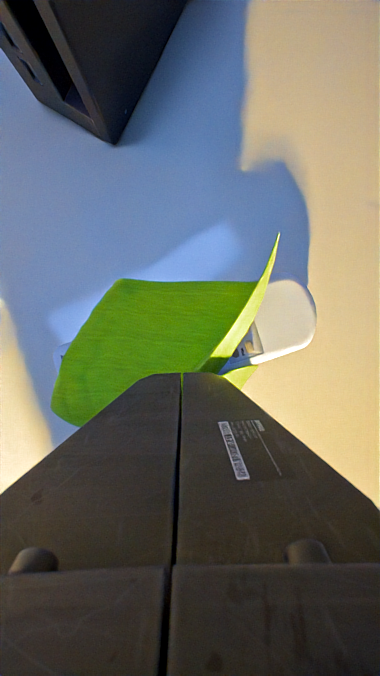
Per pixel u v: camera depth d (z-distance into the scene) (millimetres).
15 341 187
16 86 170
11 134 173
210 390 88
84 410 163
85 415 164
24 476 55
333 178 177
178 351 163
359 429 195
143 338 162
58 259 181
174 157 175
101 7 112
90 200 177
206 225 180
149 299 170
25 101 171
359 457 197
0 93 171
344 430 195
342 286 184
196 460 57
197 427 68
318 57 170
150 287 174
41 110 172
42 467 57
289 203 178
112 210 178
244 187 177
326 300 185
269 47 169
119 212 178
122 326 164
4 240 180
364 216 180
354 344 188
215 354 133
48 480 53
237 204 178
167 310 165
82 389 161
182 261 182
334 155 176
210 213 179
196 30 168
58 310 185
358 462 197
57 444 195
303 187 177
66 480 53
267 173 176
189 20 167
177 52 169
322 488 50
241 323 133
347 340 188
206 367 135
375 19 168
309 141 175
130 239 180
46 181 176
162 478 53
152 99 171
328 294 185
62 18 99
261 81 171
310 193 178
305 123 173
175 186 177
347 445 196
